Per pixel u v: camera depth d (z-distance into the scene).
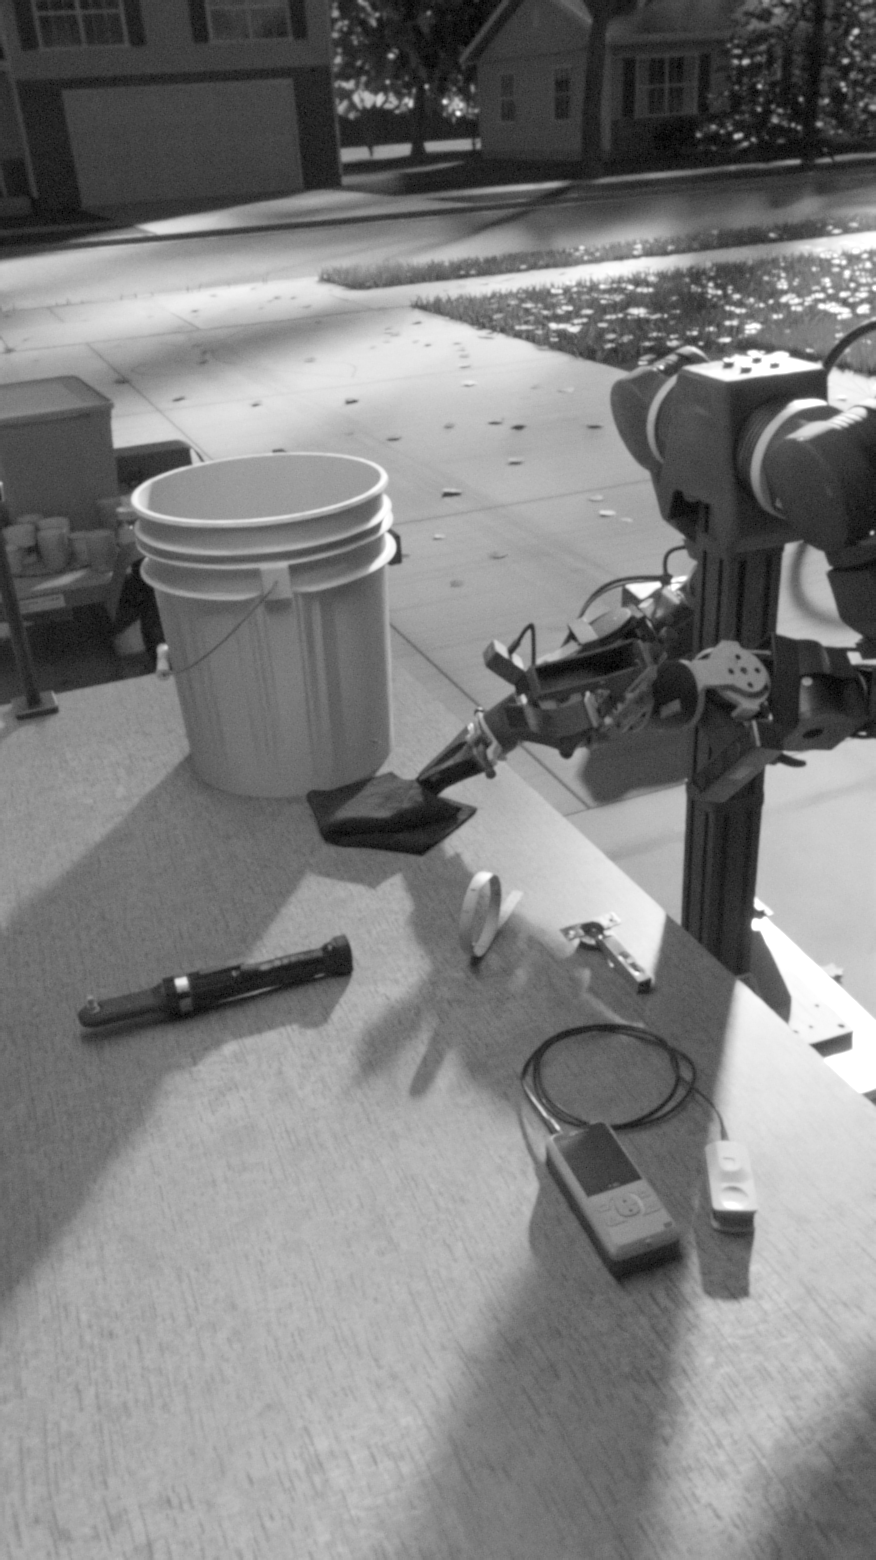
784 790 2.920
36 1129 1.038
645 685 0.963
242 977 1.160
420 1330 0.846
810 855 2.668
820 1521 0.720
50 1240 0.934
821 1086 1.030
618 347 7.984
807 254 11.470
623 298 9.666
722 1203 0.898
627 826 2.816
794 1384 0.796
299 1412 0.798
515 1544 0.718
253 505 1.622
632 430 1.288
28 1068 1.107
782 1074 1.045
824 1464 0.749
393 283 11.753
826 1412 0.778
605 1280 0.873
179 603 1.426
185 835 1.454
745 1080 1.041
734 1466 0.751
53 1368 0.837
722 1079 1.044
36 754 1.667
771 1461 0.752
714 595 1.229
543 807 1.464
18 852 1.441
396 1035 1.117
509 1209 0.934
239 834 1.449
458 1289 0.874
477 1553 0.715
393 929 1.262
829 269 10.559
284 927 1.277
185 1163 0.994
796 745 1.057
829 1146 0.971
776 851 2.689
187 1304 0.876
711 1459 0.755
